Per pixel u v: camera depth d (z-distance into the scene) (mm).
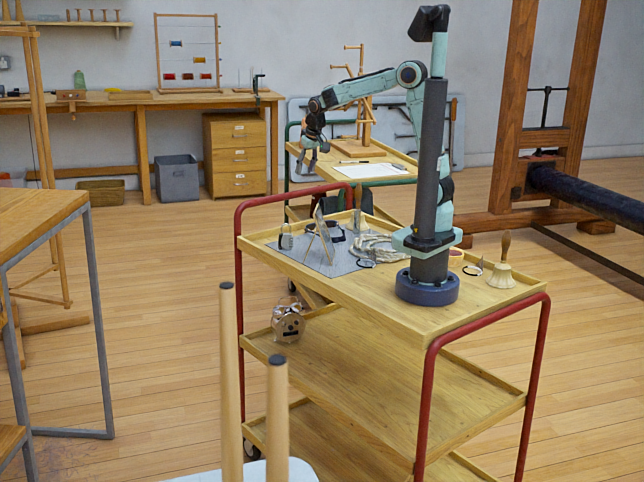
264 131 5283
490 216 4444
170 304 3536
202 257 4188
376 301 1671
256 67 5613
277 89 5740
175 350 3077
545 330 1774
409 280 1688
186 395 2731
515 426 2583
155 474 2275
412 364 2056
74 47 5089
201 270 3987
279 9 5511
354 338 2206
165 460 2344
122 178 5540
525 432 1892
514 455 2416
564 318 3488
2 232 1734
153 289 3712
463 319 1540
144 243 4401
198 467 2314
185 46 5361
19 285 3148
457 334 1500
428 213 1515
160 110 5468
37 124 3137
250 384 2820
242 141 5251
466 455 2409
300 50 5690
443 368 2038
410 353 2120
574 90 4357
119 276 3873
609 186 6093
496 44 6306
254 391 2770
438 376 1993
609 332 3350
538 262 4243
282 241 1982
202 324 3328
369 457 2164
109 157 5461
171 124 5538
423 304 1647
